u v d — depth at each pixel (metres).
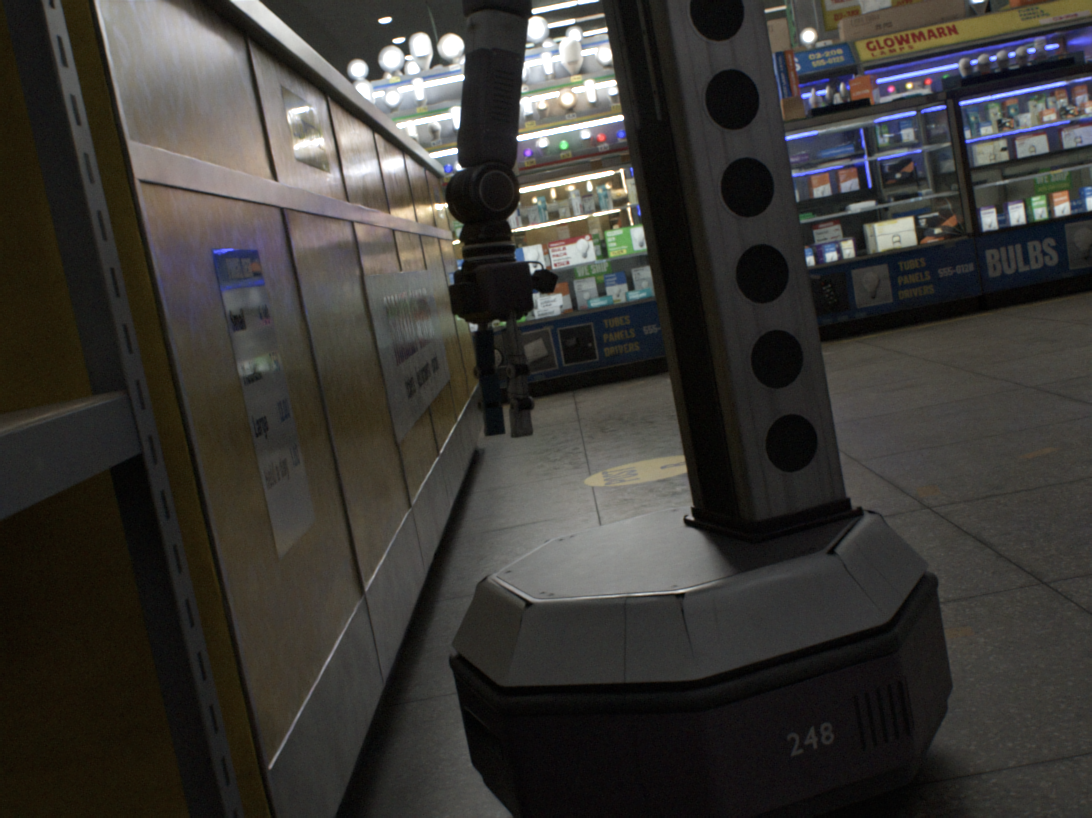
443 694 2.016
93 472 0.830
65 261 0.948
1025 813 1.291
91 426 0.842
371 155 2.770
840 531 1.405
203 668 0.965
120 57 1.107
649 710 1.265
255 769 1.124
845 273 6.030
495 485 3.863
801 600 1.301
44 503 1.100
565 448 4.326
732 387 1.419
